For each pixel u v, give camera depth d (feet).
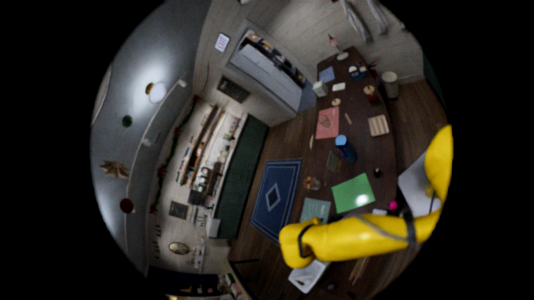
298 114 9.057
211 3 1.835
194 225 7.773
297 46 3.831
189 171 8.456
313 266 1.399
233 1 1.982
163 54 2.144
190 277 5.036
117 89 0.980
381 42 1.918
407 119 2.563
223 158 9.782
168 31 1.498
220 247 7.560
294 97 9.160
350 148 1.558
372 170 1.538
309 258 0.476
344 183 1.870
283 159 8.299
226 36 3.660
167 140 7.352
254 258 5.860
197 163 8.445
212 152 9.921
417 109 2.125
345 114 2.411
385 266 1.214
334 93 2.954
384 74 2.867
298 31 3.114
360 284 0.606
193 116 9.031
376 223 0.275
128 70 1.059
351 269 0.920
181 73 4.530
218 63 5.521
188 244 6.824
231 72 6.119
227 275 3.182
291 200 6.179
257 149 10.790
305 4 1.892
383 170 1.363
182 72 4.567
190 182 7.856
